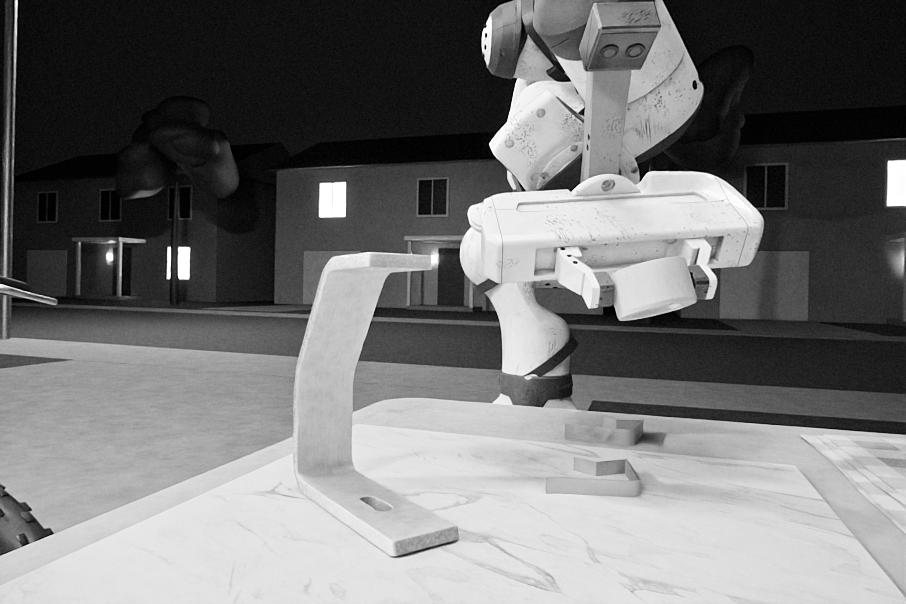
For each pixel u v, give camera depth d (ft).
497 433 1.923
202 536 1.065
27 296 3.345
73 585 0.880
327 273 1.203
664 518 1.195
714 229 1.405
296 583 0.906
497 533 1.110
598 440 1.831
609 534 1.113
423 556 1.008
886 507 1.281
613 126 1.500
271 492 1.300
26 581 0.888
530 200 1.522
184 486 1.356
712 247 1.459
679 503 1.281
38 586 0.874
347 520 1.127
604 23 1.310
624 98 1.471
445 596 0.878
